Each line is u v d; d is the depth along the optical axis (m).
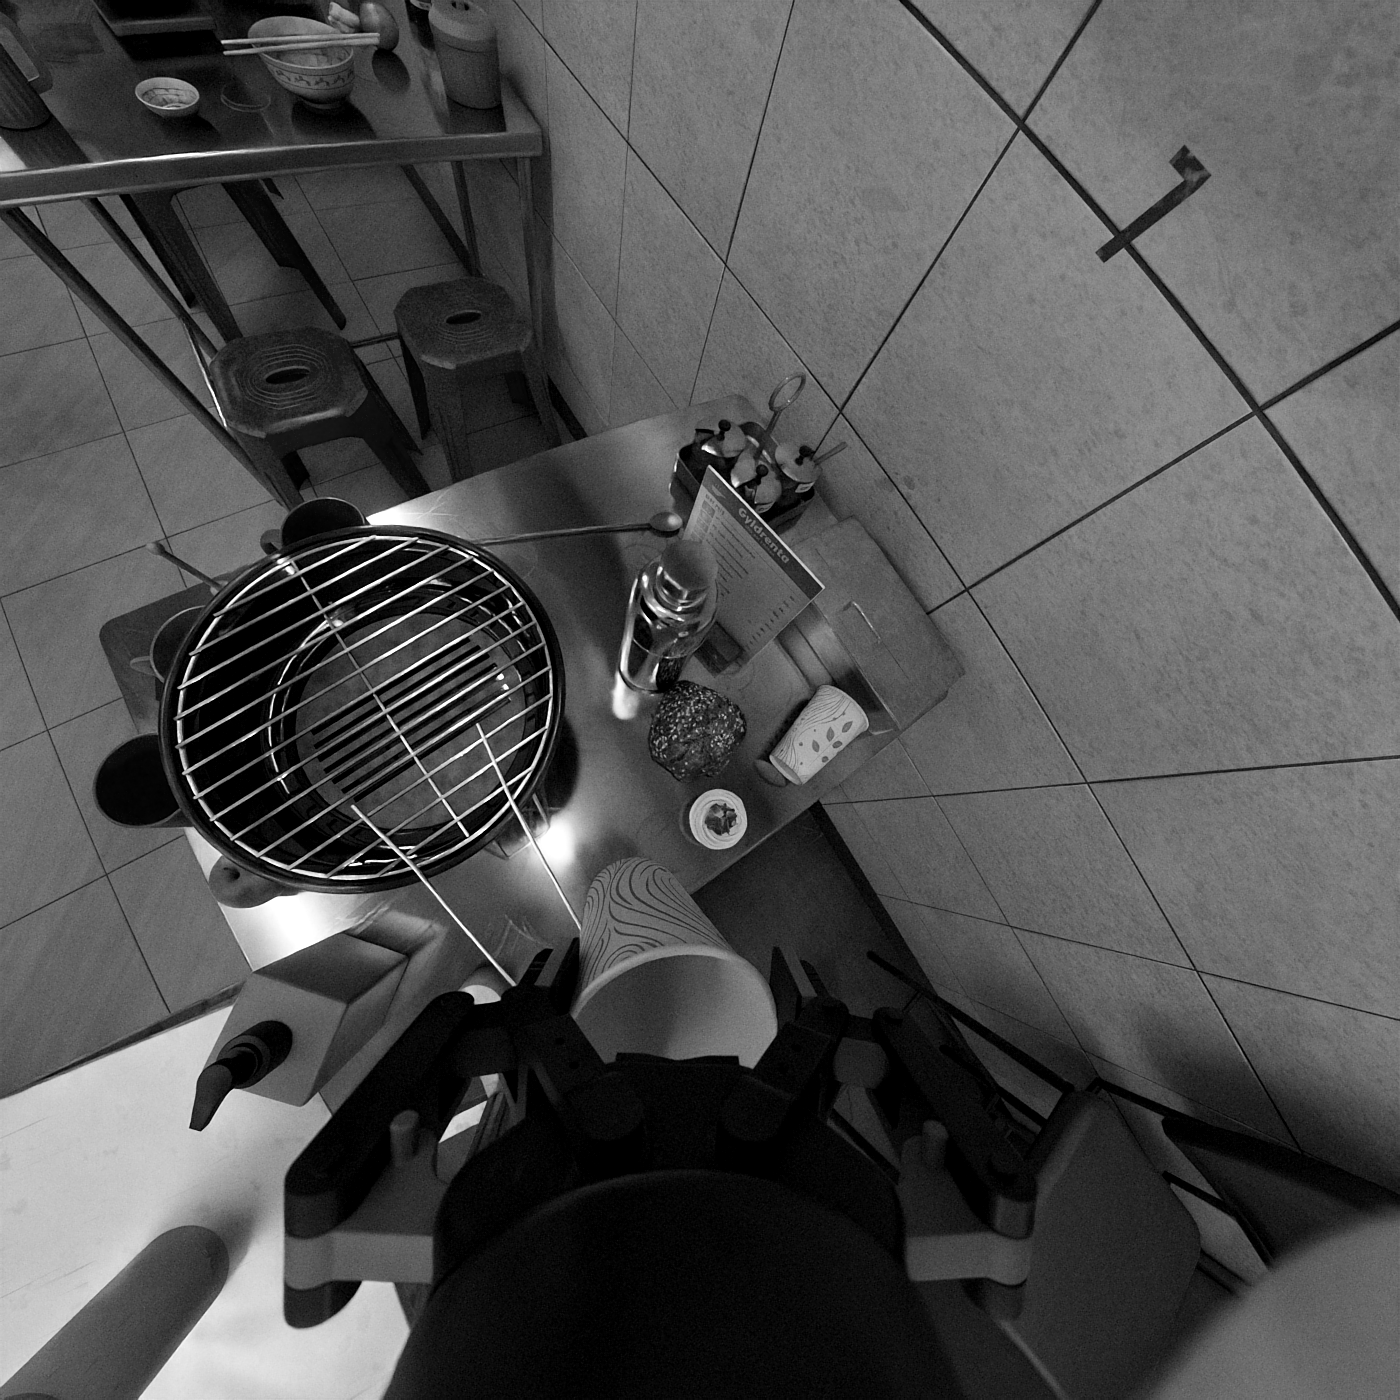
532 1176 0.072
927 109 0.352
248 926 0.396
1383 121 0.202
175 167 0.568
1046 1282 0.554
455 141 0.708
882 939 1.328
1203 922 0.501
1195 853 0.475
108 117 0.548
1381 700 0.304
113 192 0.556
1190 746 0.434
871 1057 0.119
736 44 0.444
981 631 0.589
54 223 1.189
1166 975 0.576
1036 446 0.426
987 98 0.320
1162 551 0.381
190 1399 0.358
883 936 1.331
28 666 0.943
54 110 0.529
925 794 0.859
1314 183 0.228
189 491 1.126
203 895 0.941
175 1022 0.591
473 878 0.458
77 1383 0.270
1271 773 0.384
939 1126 0.086
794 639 0.620
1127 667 0.453
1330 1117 0.465
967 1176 0.077
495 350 0.959
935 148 0.363
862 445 0.599
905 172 0.391
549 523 0.572
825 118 0.418
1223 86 0.235
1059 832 0.629
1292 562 0.314
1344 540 0.287
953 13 0.308
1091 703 0.505
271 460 0.844
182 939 0.911
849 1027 0.126
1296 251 0.245
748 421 0.649
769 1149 0.075
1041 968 0.797
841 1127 0.881
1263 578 0.332
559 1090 0.085
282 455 0.840
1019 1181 0.074
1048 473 0.430
